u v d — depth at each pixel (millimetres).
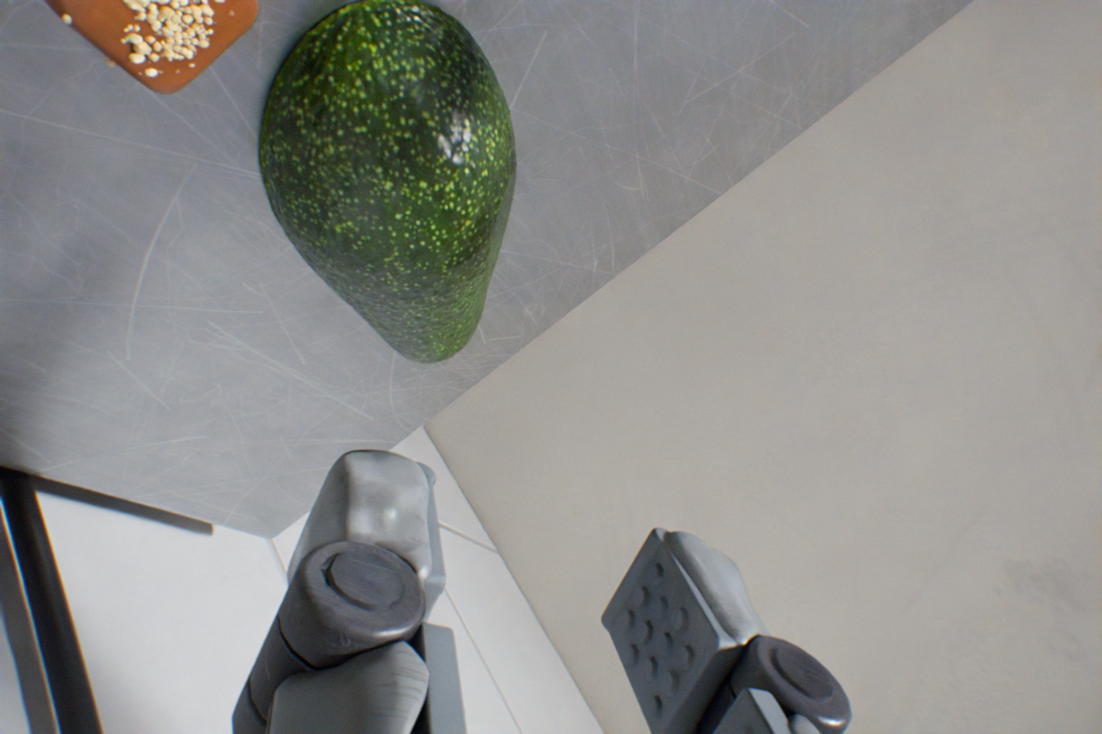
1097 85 761
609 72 244
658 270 830
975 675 624
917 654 639
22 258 189
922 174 780
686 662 102
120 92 173
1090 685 603
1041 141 758
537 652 663
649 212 308
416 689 70
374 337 274
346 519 88
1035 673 614
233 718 81
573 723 624
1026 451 668
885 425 707
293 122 188
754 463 729
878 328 739
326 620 73
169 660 273
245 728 79
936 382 707
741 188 835
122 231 196
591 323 831
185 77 161
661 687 105
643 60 248
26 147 172
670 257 831
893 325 736
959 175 769
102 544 282
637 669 111
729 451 739
